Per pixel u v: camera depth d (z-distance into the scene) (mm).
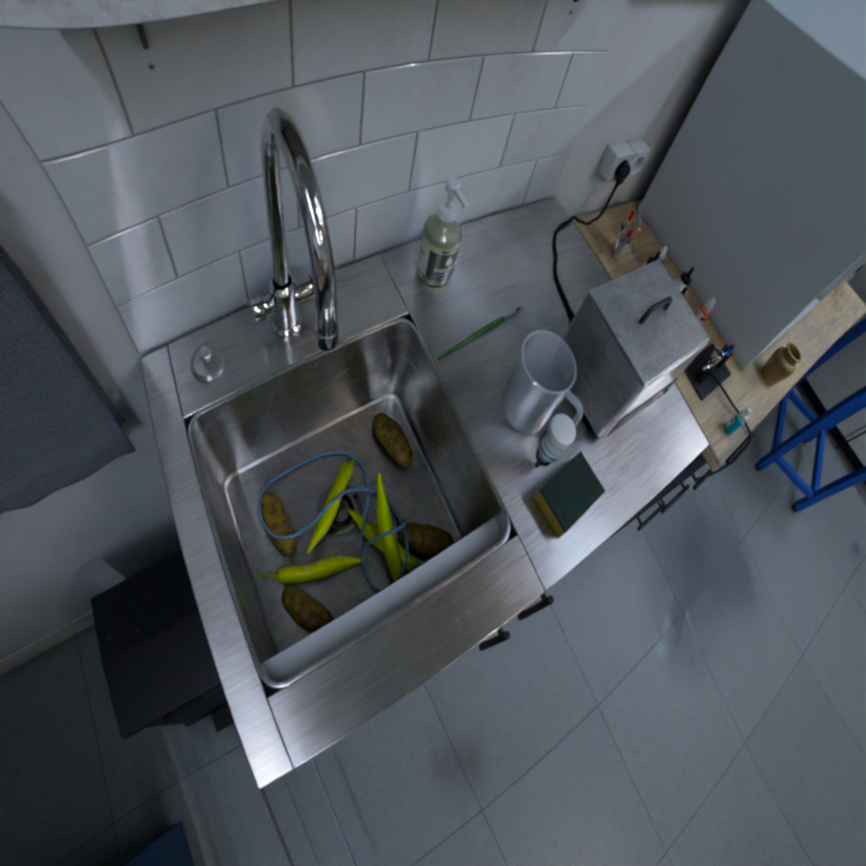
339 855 1141
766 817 1371
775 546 1819
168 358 667
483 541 692
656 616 1594
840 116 692
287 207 637
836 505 1992
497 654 1451
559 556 668
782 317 885
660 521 1749
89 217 461
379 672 565
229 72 445
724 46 876
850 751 1520
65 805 1050
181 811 1100
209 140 490
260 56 452
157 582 921
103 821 1053
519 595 636
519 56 642
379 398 919
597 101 819
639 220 961
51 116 376
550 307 848
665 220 1096
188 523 584
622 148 946
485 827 1238
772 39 739
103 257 507
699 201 987
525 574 649
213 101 459
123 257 526
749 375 1024
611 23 671
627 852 1263
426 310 789
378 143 641
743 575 1730
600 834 1274
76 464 638
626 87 825
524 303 838
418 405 849
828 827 1399
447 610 611
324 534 769
